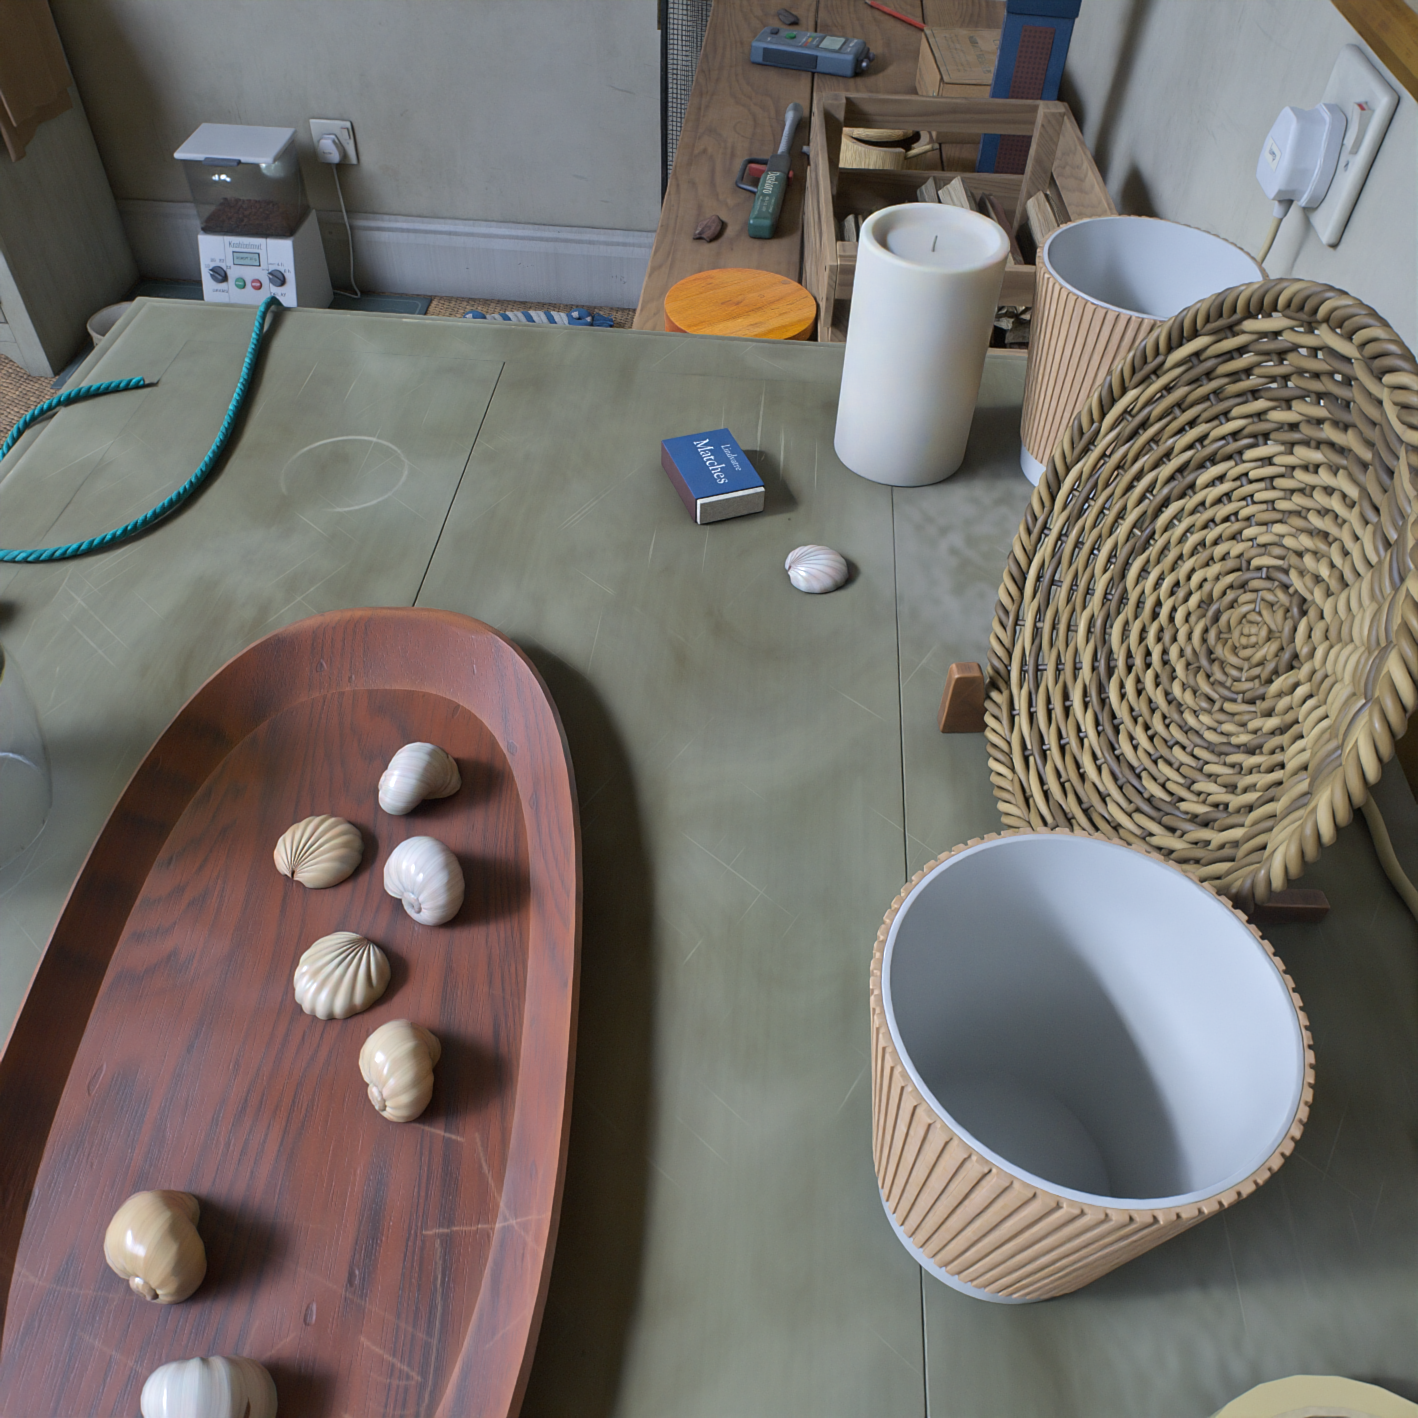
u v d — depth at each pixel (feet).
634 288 8.590
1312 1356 1.088
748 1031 1.296
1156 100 3.557
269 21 7.529
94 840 1.445
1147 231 1.870
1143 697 1.414
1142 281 1.918
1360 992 1.348
